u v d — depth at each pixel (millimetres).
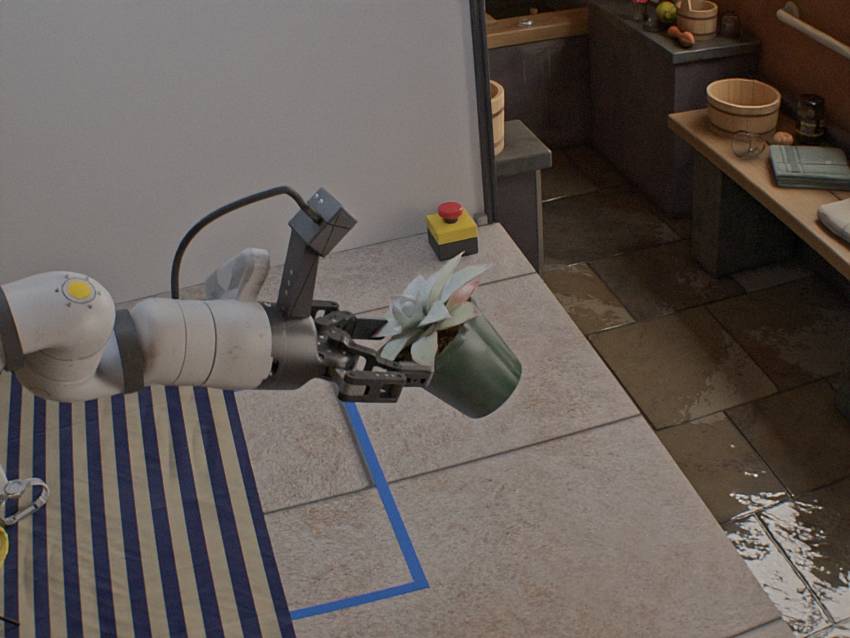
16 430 1453
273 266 1767
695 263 3242
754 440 2541
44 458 1396
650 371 2816
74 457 1393
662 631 1069
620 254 3329
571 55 3794
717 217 3034
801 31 2819
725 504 2372
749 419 2609
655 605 1101
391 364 905
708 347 2878
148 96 1541
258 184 1677
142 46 1494
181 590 1178
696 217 3164
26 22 1415
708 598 1098
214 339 815
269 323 847
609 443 1330
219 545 1237
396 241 1800
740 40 3184
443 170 1759
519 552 1190
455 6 1602
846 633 1999
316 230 827
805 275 3133
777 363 2787
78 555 1234
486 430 1374
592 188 3707
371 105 1658
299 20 1545
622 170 3783
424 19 1601
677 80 3187
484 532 1222
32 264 1632
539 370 1469
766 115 2863
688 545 1168
